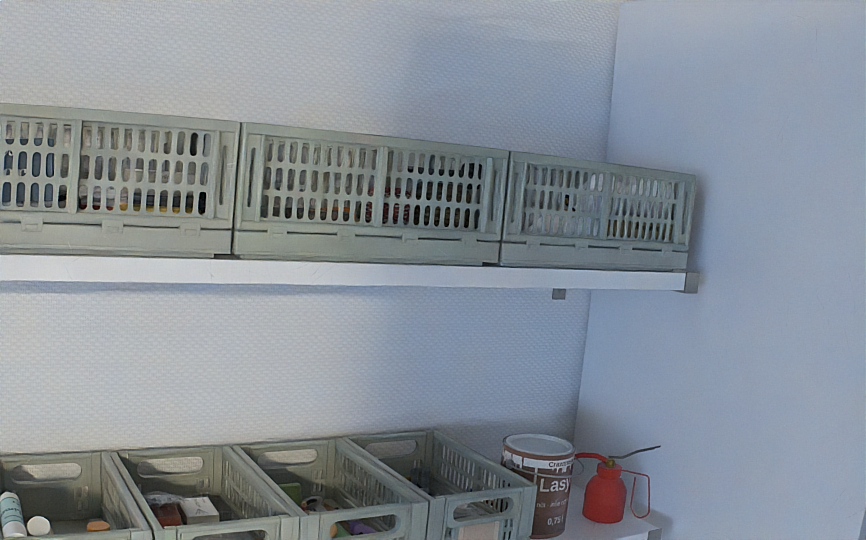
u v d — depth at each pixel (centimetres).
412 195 99.3
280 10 117.7
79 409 111.7
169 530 90.0
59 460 107.2
